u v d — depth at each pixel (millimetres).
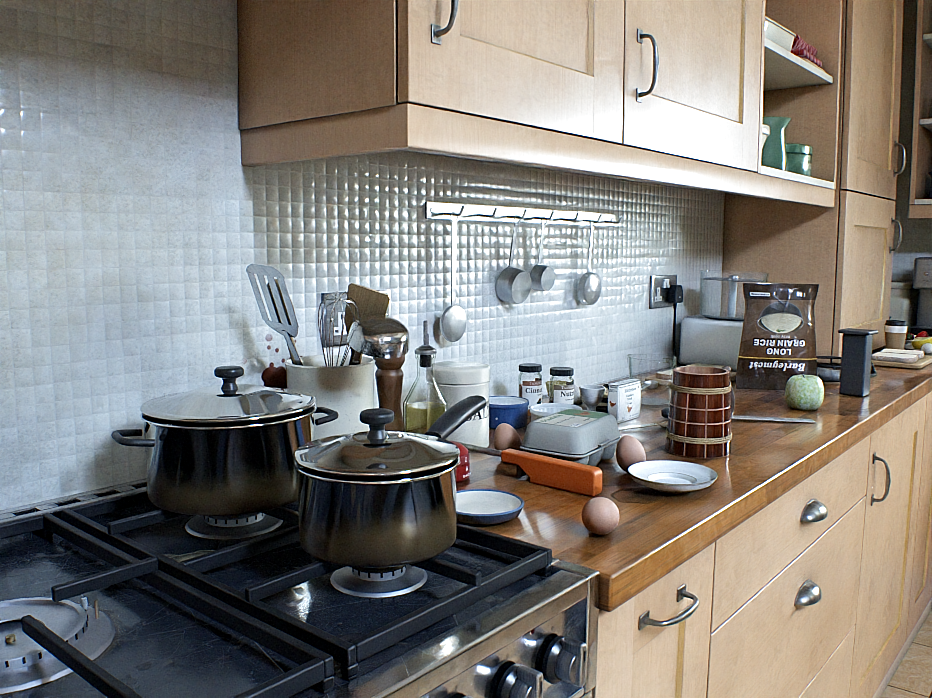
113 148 1008
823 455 1347
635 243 2049
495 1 1050
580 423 1191
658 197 2126
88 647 657
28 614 697
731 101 1650
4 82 902
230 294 1158
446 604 700
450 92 987
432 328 1492
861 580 1716
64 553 872
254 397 927
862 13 2263
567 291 1827
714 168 1598
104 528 872
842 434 1432
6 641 661
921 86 2847
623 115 1310
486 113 1043
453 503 791
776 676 1313
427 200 1455
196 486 875
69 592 698
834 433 1433
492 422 1471
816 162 2234
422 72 948
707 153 1562
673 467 1156
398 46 937
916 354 2307
